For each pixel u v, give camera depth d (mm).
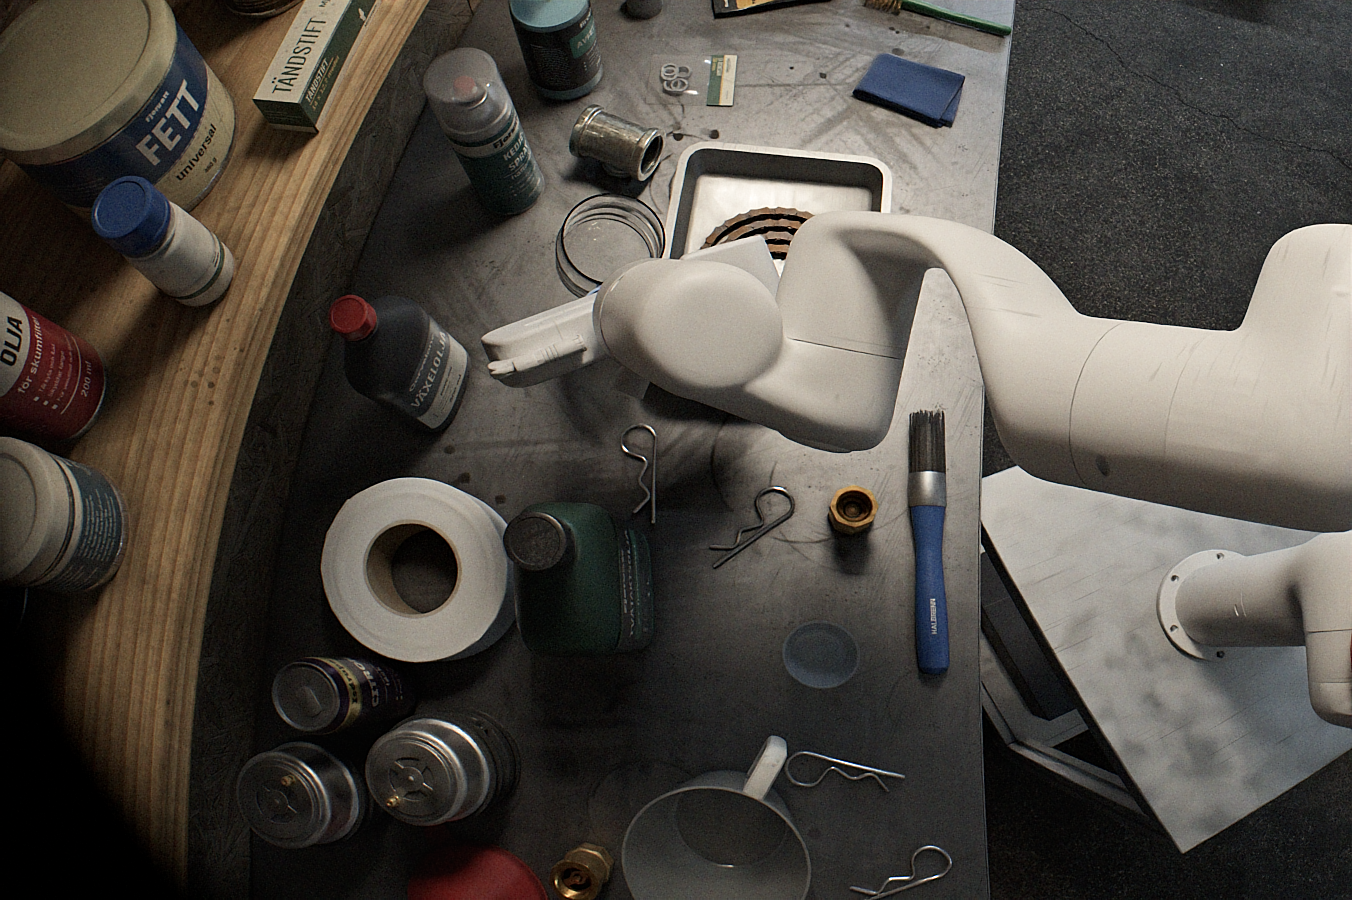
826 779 563
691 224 755
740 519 649
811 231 435
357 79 314
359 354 447
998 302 383
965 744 623
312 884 328
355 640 451
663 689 550
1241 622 695
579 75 738
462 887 366
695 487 646
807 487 687
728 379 378
